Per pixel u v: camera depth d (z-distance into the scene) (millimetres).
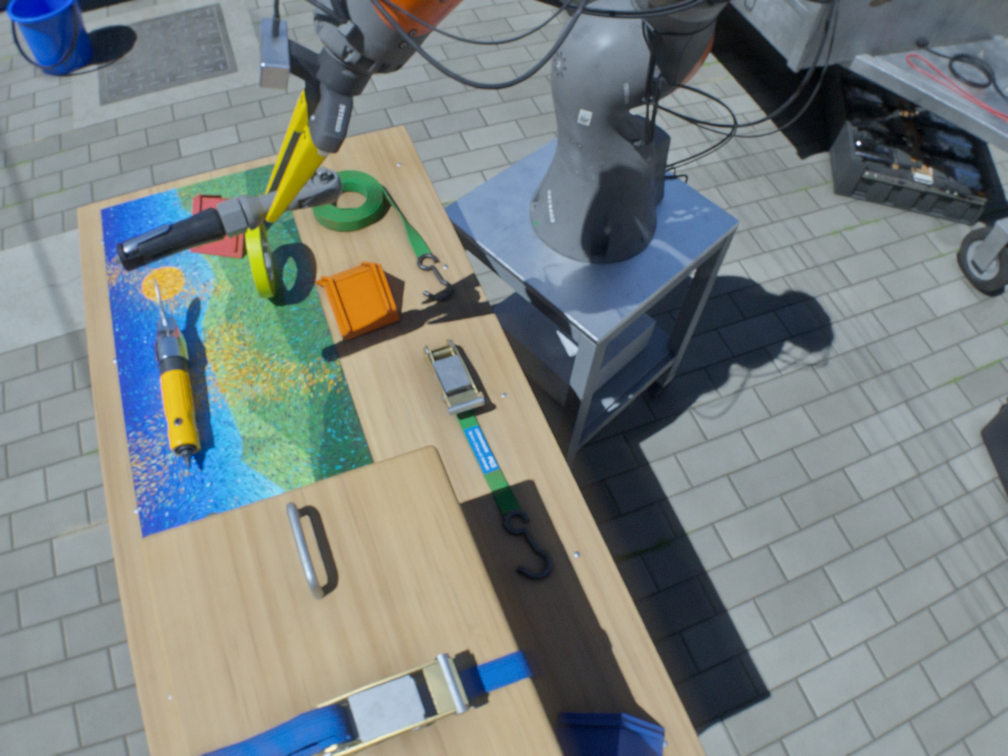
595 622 912
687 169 2474
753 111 2671
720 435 1934
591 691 866
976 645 1653
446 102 2591
